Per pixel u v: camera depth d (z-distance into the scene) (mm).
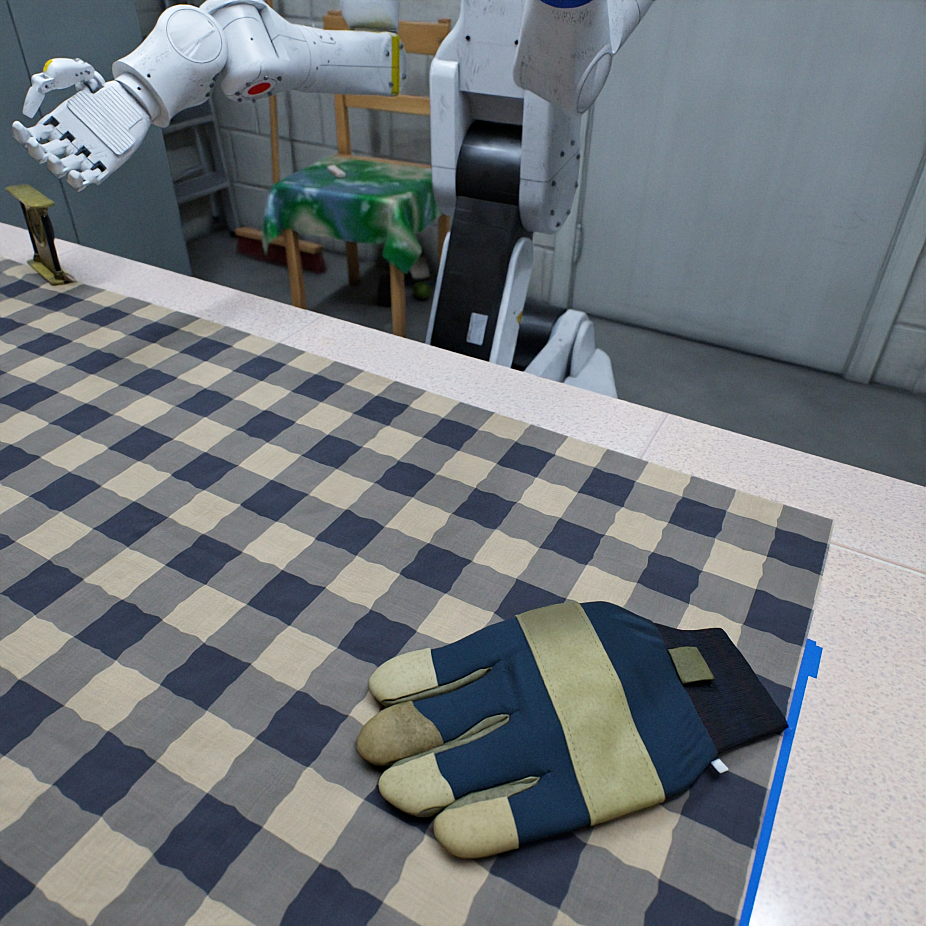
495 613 556
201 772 450
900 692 509
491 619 551
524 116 1065
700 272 2309
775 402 2144
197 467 690
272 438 729
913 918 394
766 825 432
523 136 1082
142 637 531
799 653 532
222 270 2811
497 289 1184
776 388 2207
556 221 1190
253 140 2871
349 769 454
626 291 2459
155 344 876
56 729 471
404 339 902
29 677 502
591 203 2361
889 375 2200
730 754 467
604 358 1546
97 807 432
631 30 891
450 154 1146
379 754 446
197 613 550
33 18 1866
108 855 410
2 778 444
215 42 849
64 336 887
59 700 488
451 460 707
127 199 2256
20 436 723
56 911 387
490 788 440
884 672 522
